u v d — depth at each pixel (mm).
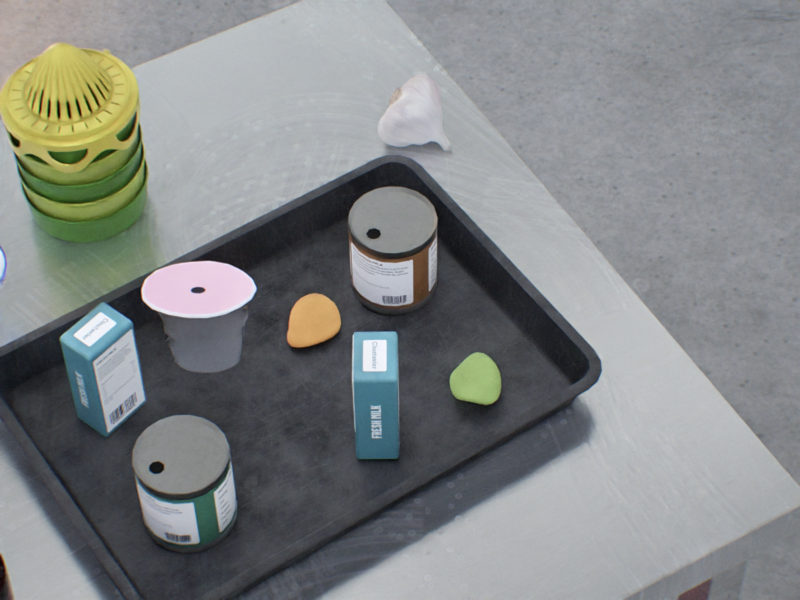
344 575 1548
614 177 2879
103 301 1668
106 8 3110
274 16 1935
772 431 2602
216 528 1548
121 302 1674
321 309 1684
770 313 2722
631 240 2806
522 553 1559
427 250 1658
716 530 1569
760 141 2919
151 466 1515
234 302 1599
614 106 2967
